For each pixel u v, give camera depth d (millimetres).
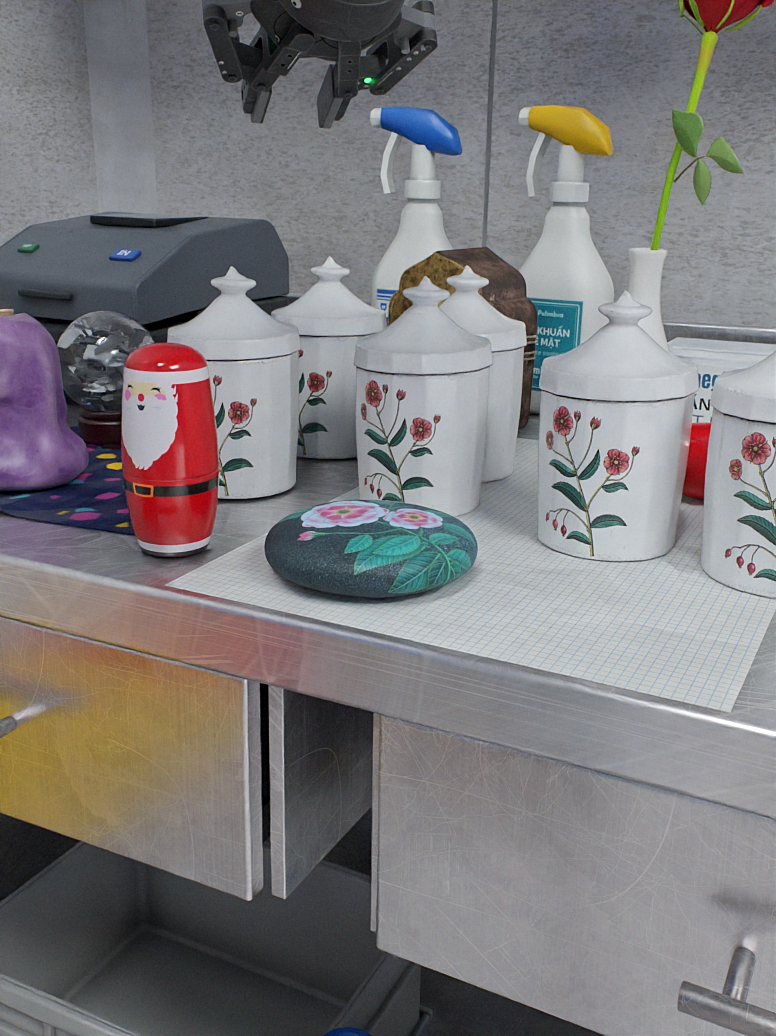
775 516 564
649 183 1080
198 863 633
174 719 612
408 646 515
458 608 558
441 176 1176
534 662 499
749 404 558
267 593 574
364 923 1185
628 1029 526
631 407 598
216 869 628
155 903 1332
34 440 729
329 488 766
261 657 555
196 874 636
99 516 694
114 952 1302
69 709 649
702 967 499
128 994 1241
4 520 686
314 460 840
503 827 529
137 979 1263
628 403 597
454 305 768
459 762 531
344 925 1199
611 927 516
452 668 504
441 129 987
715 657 508
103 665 627
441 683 509
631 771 476
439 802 543
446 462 688
